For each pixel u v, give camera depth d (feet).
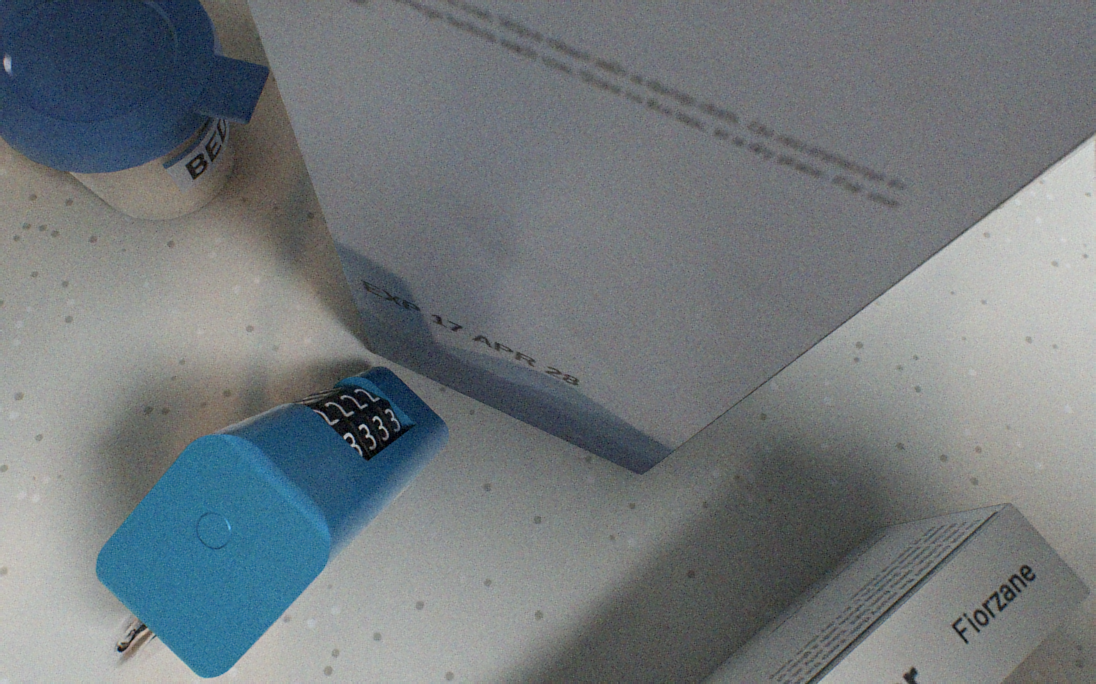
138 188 0.540
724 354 0.319
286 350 0.572
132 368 0.559
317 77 0.262
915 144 0.178
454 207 0.303
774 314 0.273
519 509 0.547
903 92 0.166
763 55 0.173
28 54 0.494
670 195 0.235
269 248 0.597
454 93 0.236
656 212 0.246
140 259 0.586
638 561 0.541
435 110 0.248
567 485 0.555
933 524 0.479
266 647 0.506
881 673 0.390
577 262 0.300
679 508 0.555
